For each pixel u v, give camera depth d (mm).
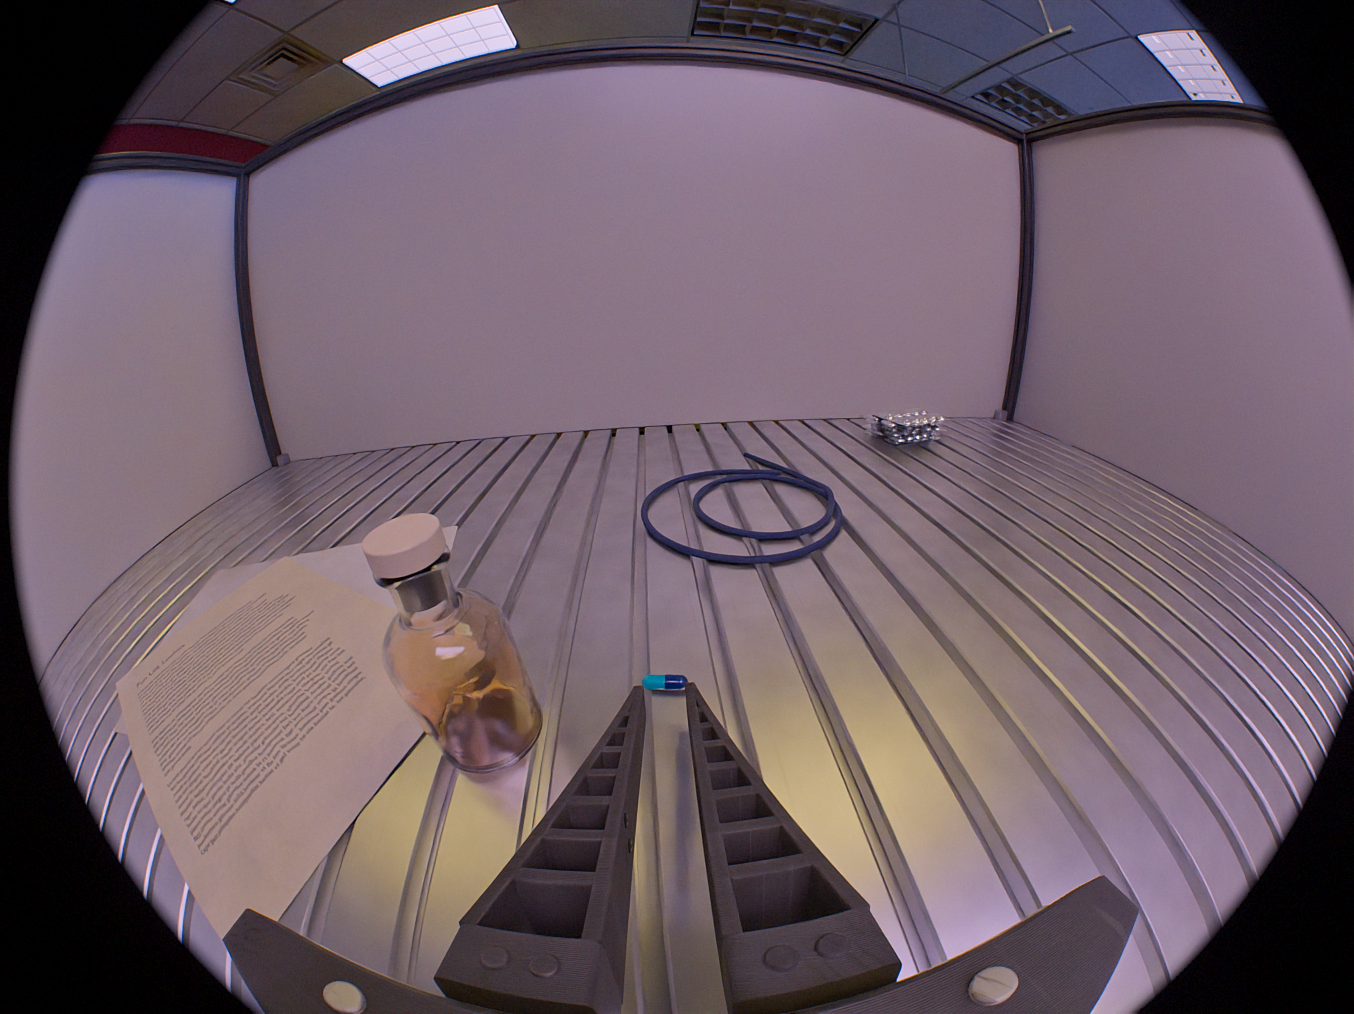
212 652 143
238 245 340
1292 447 125
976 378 620
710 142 436
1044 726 128
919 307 559
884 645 192
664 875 98
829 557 270
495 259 467
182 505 300
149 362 218
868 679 172
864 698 163
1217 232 167
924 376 608
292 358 459
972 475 406
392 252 434
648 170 445
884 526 306
